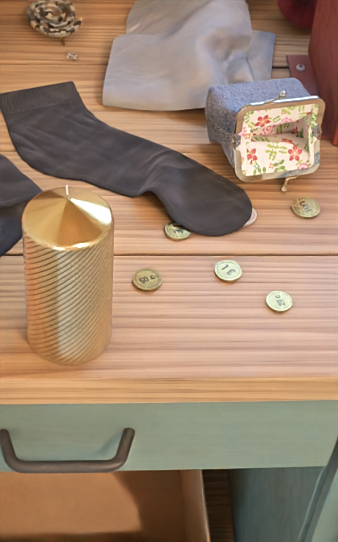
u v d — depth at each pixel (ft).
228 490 5.411
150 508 5.295
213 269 2.917
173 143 3.283
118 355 2.685
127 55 3.476
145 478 5.416
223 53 3.488
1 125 3.293
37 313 2.540
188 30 3.410
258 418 2.942
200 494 4.625
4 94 3.391
